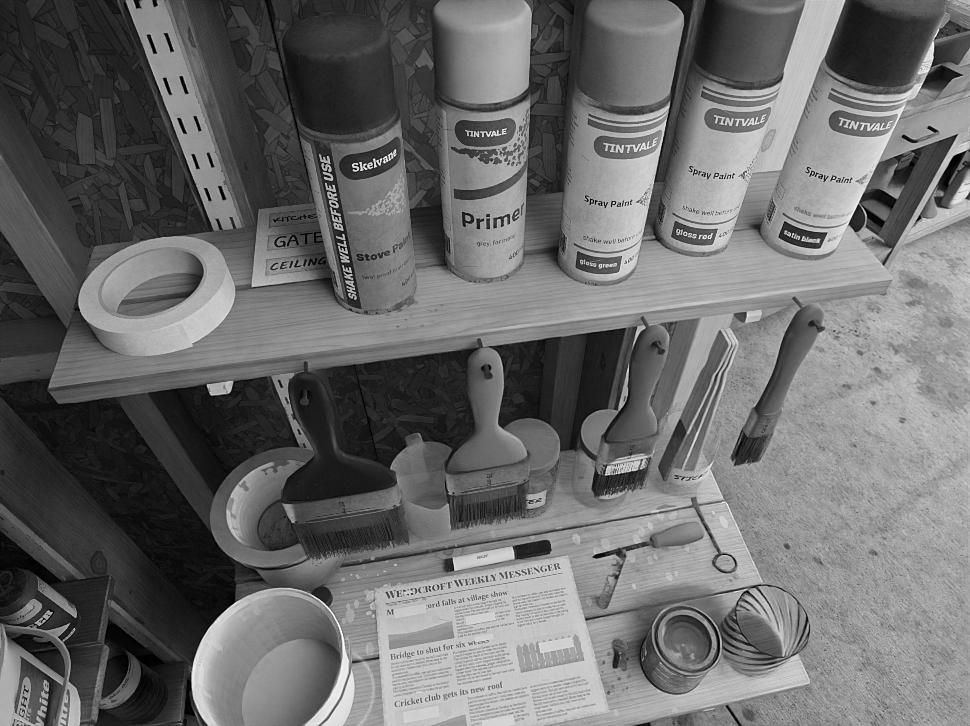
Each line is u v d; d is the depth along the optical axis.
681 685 0.709
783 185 0.524
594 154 0.442
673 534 0.841
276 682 0.743
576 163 0.459
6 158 0.630
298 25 0.379
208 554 1.417
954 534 1.793
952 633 1.614
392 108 0.401
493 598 0.808
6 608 0.814
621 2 0.402
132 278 0.521
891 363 2.210
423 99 0.737
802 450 1.981
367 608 0.803
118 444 1.089
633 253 0.512
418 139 0.773
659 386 1.134
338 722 0.691
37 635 0.820
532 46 0.713
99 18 0.613
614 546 0.856
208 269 0.503
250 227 0.577
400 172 0.433
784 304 0.532
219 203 0.561
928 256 2.583
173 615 1.307
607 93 0.408
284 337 0.489
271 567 0.743
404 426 1.193
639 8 0.396
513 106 0.421
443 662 0.759
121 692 1.106
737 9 0.406
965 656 1.576
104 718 1.231
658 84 0.405
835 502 1.863
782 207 0.531
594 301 0.513
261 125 0.725
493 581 0.822
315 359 0.483
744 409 2.084
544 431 0.823
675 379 1.080
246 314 0.505
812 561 1.747
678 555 0.847
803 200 0.511
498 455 0.559
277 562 0.710
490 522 0.639
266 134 0.734
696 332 0.985
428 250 0.555
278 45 0.664
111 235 0.793
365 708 0.728
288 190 0.792
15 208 0.664
